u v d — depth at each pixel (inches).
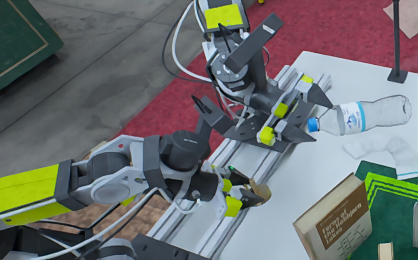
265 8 116.84
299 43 104.16
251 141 41.24
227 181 26.97
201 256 32.56
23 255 21.64
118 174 21.05
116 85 93.84
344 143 43.16
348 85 49.84
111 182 21.11
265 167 39.13
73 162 22.18
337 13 114.11
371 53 100.50
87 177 21.61
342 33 107.00
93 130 83.73
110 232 66.89
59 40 98.28
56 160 78.21
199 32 108.88
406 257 33.85
